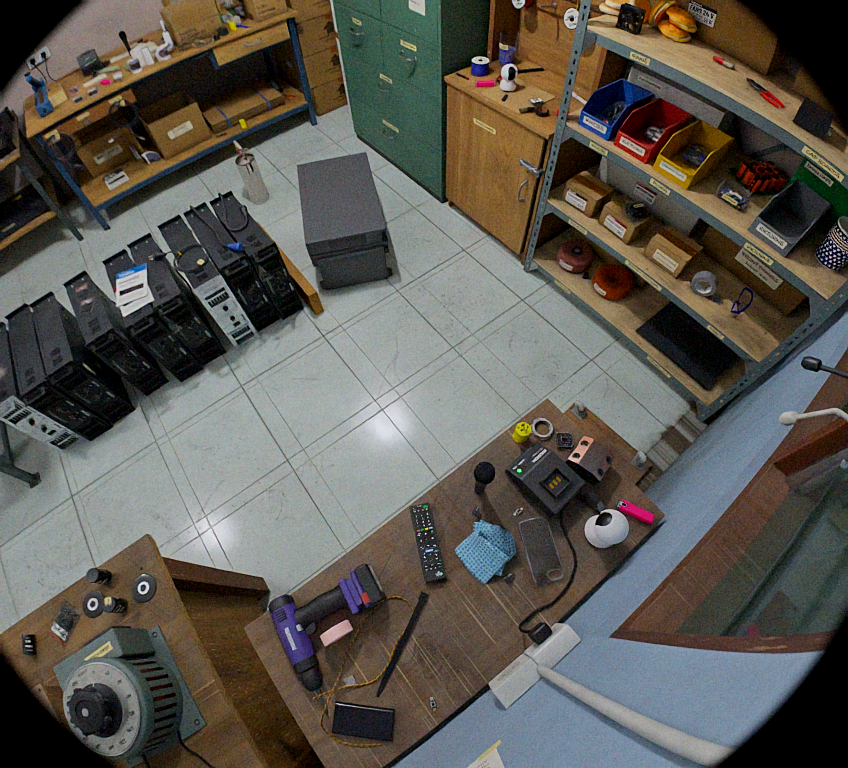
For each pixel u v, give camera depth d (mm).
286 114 3150
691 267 1773
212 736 816
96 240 2861
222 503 1912
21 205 2699
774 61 1142
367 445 2013
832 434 644
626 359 2164
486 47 2095
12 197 2771
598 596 905
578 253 2247
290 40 2761
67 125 2269
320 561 1773
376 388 2159
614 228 1857
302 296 2474
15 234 2560
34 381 1867
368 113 2861
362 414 2093
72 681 735
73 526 1878
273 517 1872
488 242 2610
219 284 1909
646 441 1947
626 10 1267
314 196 2326
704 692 320
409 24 2012
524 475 1040
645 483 1854
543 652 712
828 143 997
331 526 1841
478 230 2664
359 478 1938
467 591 966
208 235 2085
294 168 3086
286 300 2319
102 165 2876
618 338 2227
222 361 2288
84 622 935
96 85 2334
